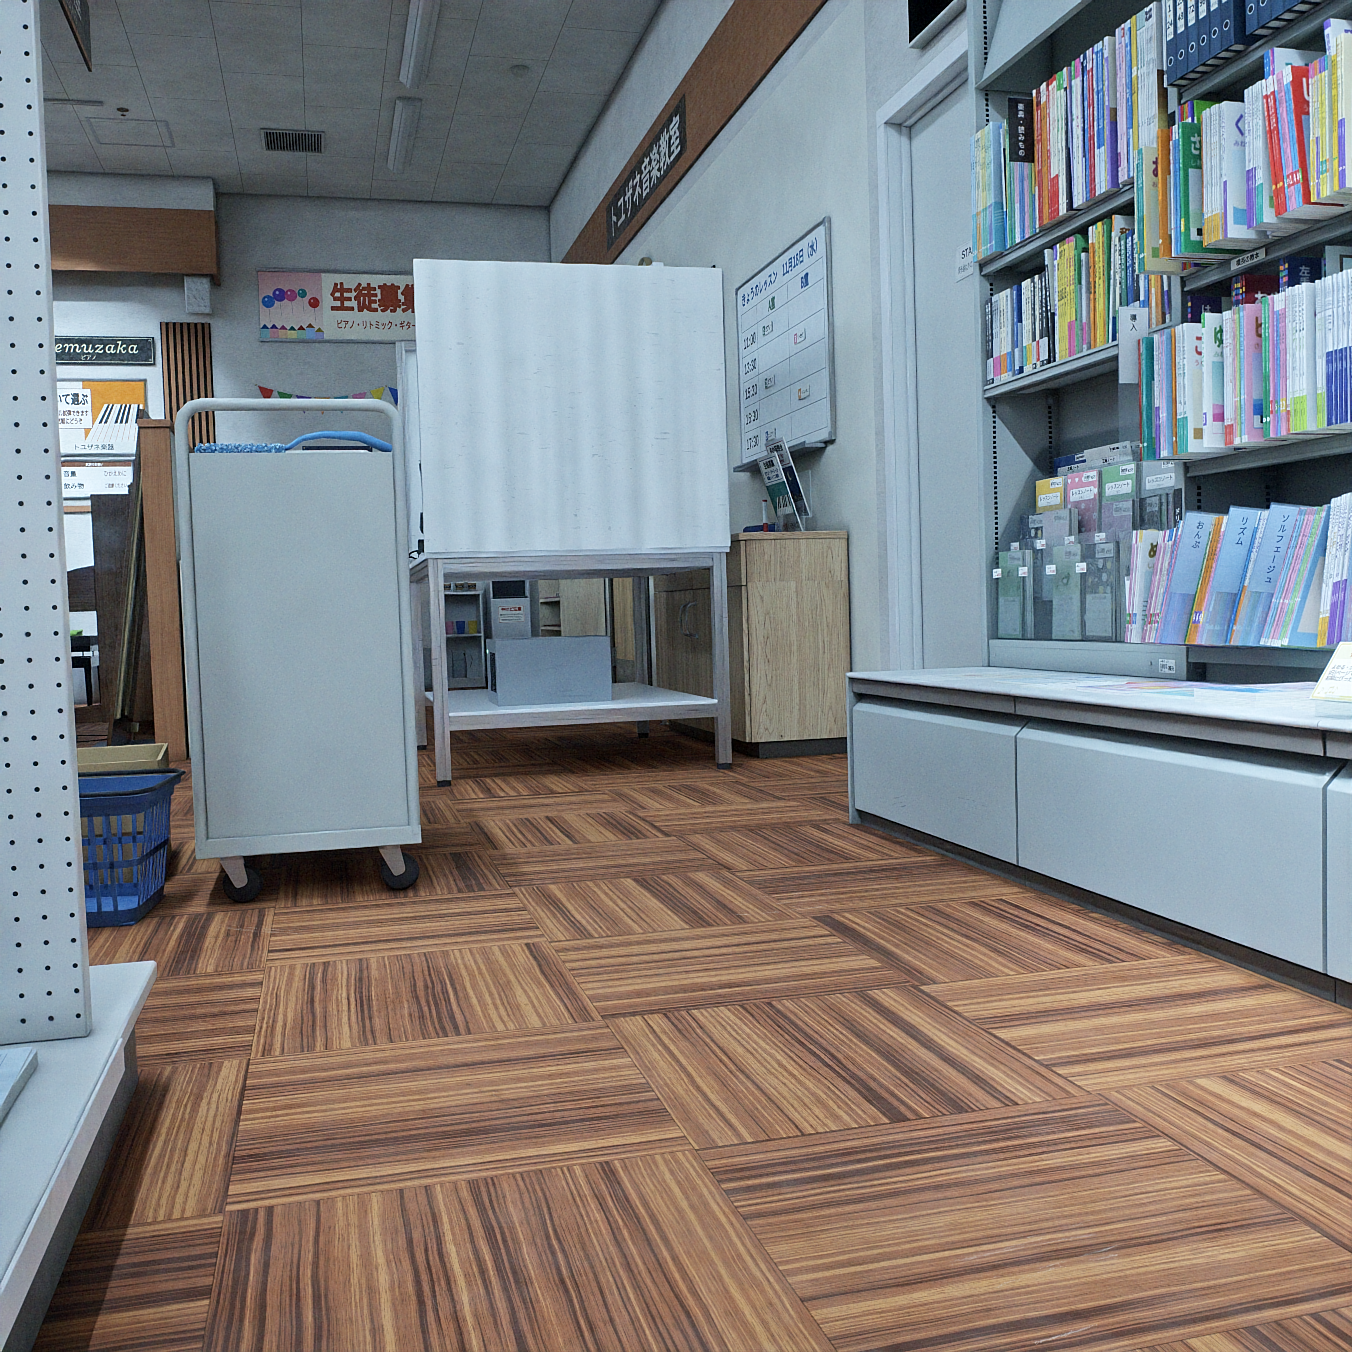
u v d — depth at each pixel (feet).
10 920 4.217
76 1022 4.279
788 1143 4.414
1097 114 8.946
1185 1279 3.443
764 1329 3.277
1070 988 6.053
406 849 10.250
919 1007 5.848
